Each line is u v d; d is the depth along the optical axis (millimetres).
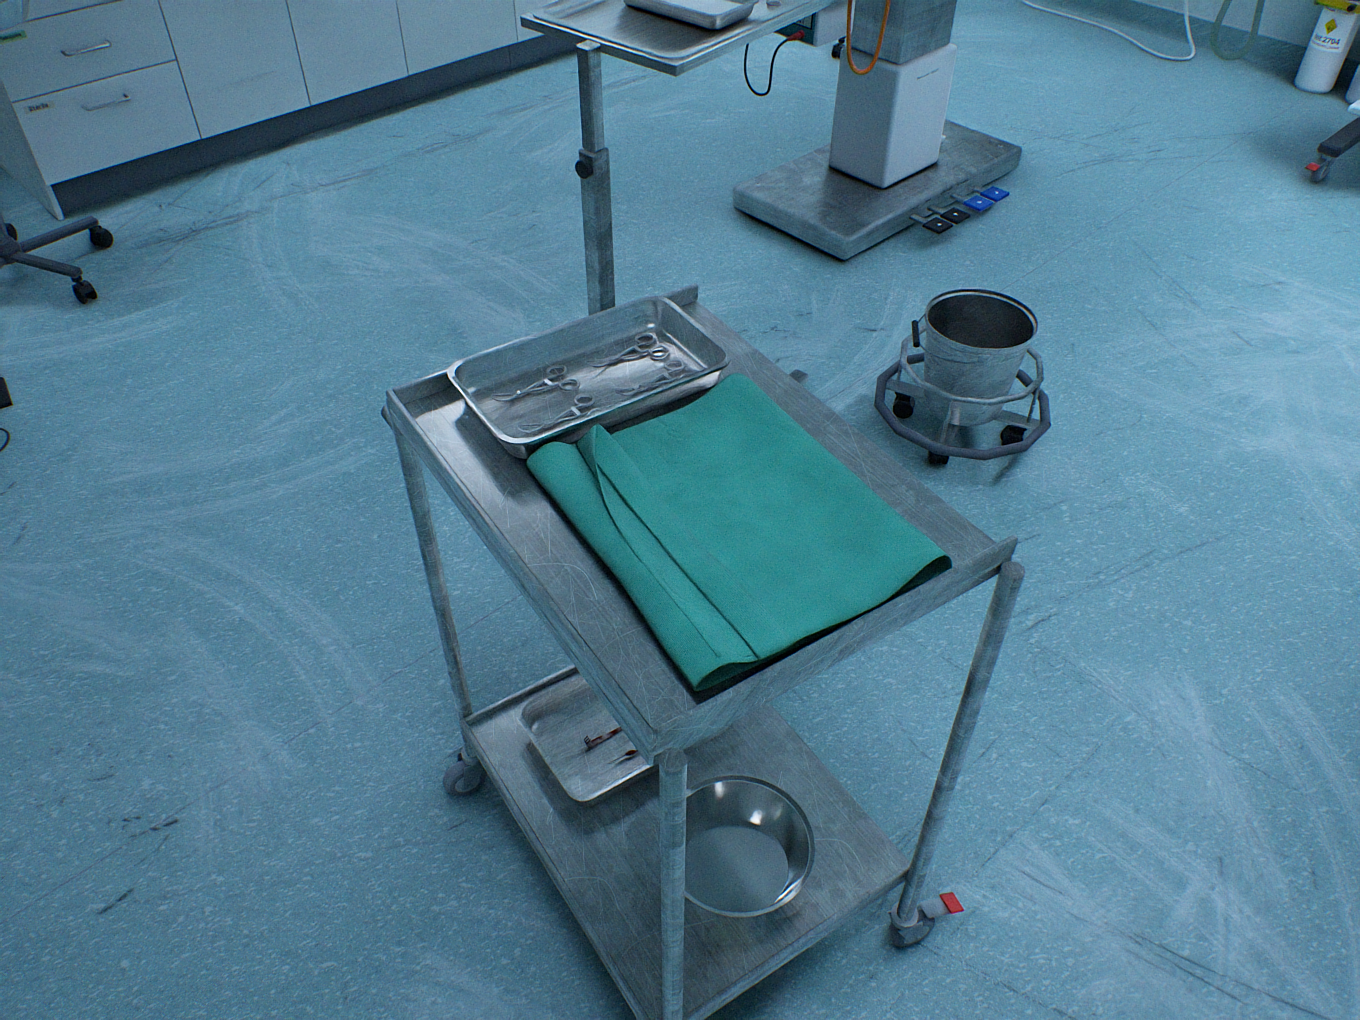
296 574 2251
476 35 4039
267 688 2033
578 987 1623
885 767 1911
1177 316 2994
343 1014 1592
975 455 2404
